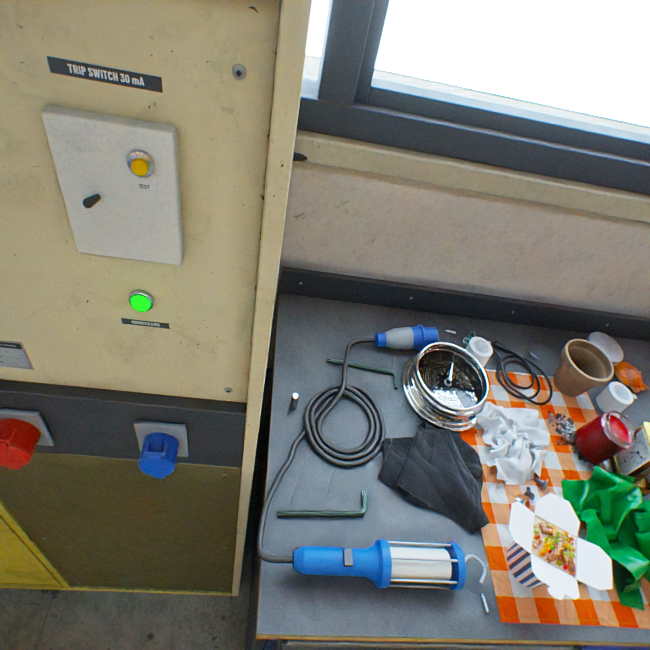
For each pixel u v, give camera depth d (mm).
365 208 1005
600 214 1021
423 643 747
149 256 468
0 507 903
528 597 761
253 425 693
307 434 864
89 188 412
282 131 371
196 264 498
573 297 1206
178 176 416
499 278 1155
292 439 867
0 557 1119
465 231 1051
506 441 912
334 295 1112
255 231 468
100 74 358
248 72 359
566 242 1076
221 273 508
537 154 902
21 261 491
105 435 718
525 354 1130
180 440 715
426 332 1047
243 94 371
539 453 910
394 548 724
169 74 359
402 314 1138
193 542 1071
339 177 950
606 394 1044
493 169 912
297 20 315
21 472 805
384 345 1036
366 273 1139
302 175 946
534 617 743
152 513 944
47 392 642
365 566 699
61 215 450
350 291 1103
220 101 375
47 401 649
